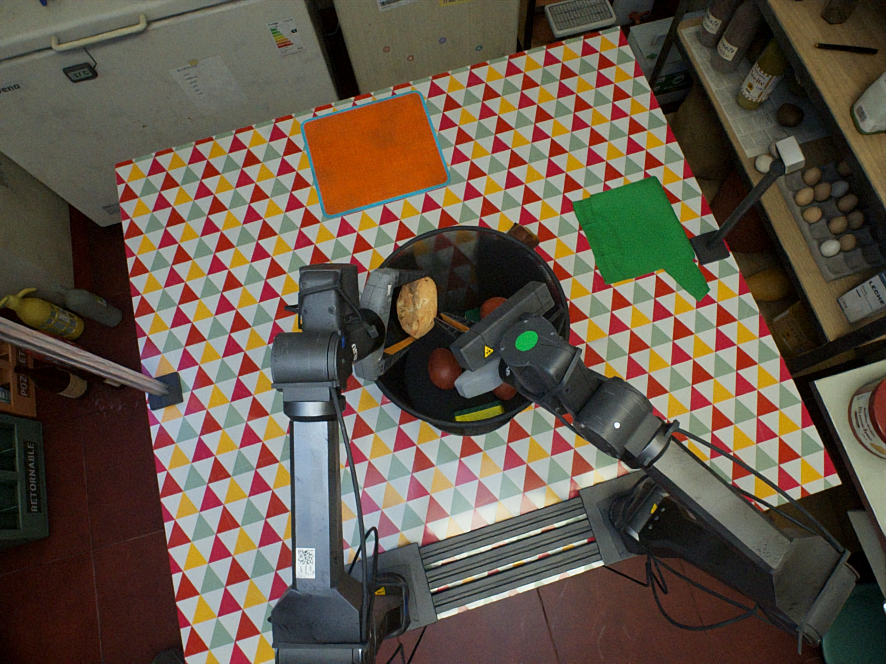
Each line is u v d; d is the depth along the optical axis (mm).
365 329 611
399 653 1719
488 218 1169
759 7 1308
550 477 1017
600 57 1278
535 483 1015
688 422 1038
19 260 1744
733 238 1862
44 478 1891
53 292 1963
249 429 1057
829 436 1213
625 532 800
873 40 1235
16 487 1881
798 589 531
